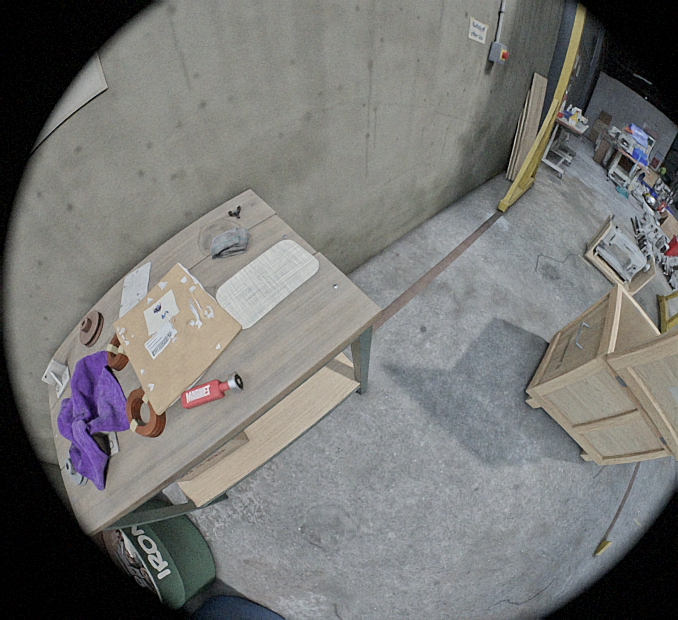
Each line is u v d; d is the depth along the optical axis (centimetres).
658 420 32.6
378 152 88.7
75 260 30.5
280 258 46.1
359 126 72.9
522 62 96.4
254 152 55.4
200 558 47.1
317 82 50.8
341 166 81.6
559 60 109.1
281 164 64.5
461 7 45.6
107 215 33.6
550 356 98.6
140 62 17.3
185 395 29.6
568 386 73.3
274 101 47.8
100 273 38.8
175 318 38.0
